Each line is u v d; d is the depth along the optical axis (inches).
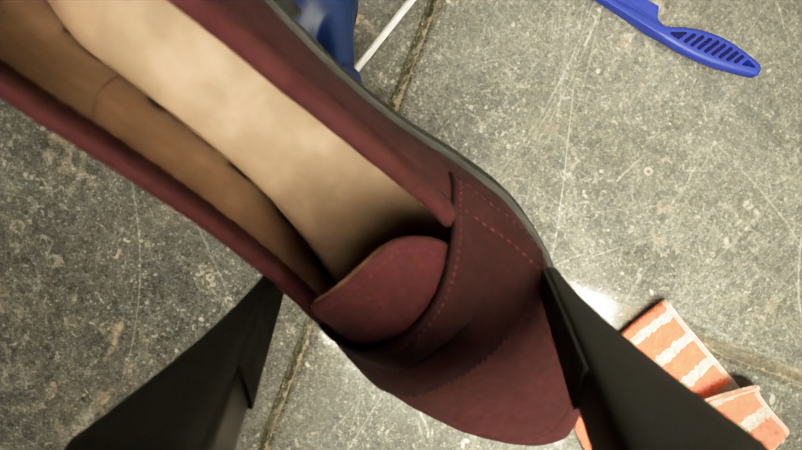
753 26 17.37
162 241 17.31
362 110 5.96
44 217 17.14
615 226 17.72
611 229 17.73
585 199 17.63
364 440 18.01
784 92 17.56
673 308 17.42
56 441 17.69
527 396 7.50
